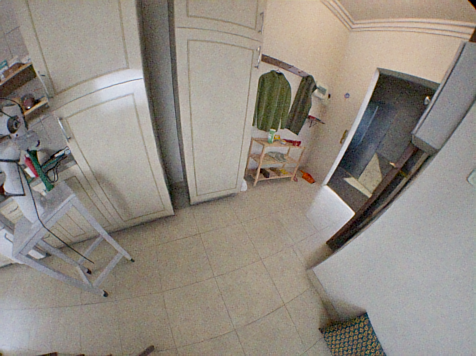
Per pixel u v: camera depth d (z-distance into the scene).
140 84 0.437
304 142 1.776
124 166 0.770
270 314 0.837
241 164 1.237
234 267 1.090
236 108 0.794
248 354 0.655
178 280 1.003
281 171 1.920
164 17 0.312
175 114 1.014
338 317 0.675
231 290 0.967
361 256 0.531
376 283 0.424
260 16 0.257
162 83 0.769
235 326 0.792
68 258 0.692
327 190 1.929
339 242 1.240
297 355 0.608
